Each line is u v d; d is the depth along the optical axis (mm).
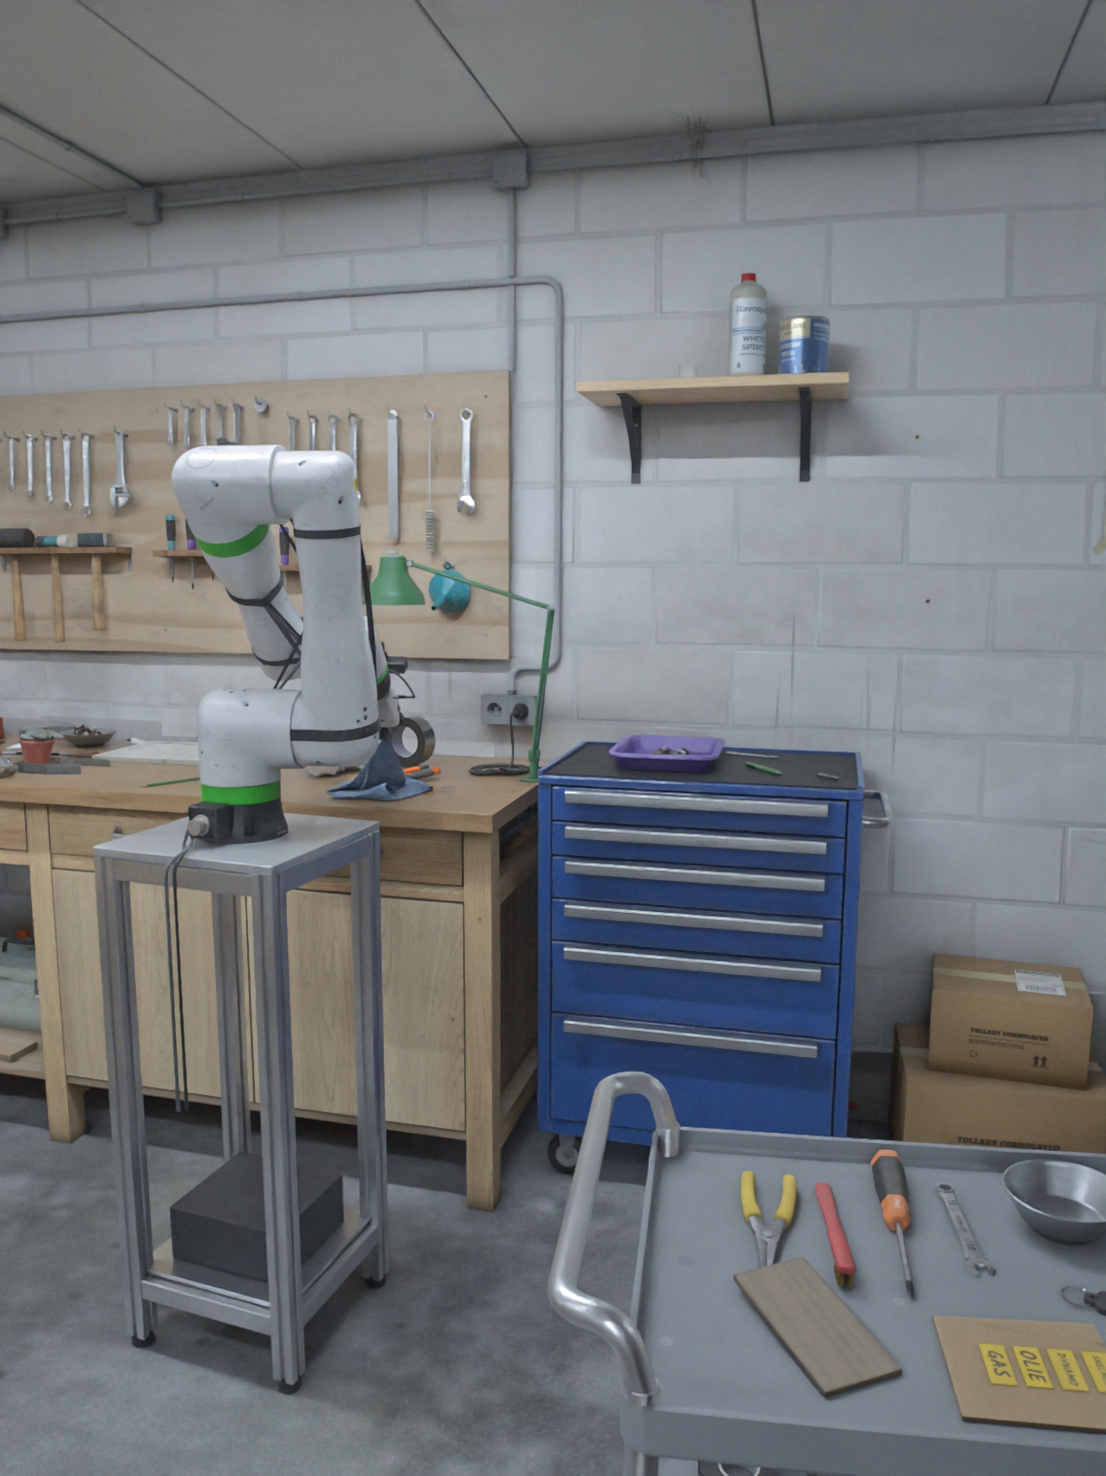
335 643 1777
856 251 2530
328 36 2114
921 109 2430
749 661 2721
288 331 2900
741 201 2578
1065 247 2420
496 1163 2404
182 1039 1767
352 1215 2114
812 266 2559
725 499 2682
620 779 2335
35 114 2461
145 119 2500
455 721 2933
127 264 2988
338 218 2823
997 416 2505
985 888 2653
